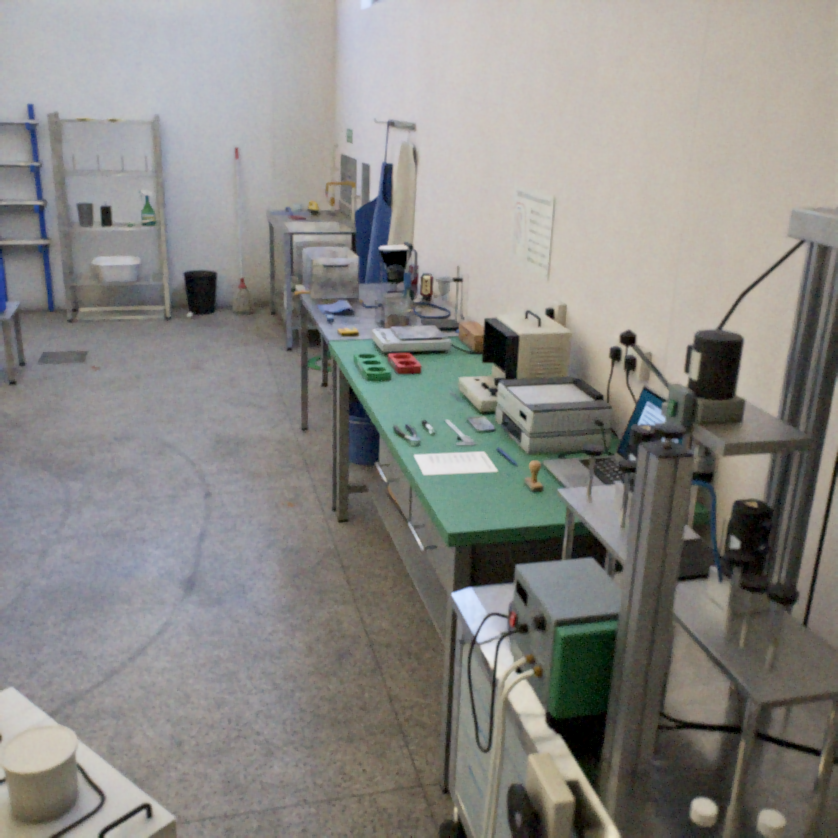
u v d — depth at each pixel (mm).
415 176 5161
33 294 7512
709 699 1761
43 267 7463
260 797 2477
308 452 4827
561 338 3010
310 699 2881
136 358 6359
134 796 1771
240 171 7591
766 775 1567
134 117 7260
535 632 1672
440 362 3599
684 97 2433
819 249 1579
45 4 6858
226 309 7830
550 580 1706
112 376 5955
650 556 1420
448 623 2357
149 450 4782
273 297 7496
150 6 7032
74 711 2789
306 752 2651
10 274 7419
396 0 5393
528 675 1648
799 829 1453
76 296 7600
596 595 1660
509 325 3072
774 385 2127
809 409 1623
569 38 3107
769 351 2139
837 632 1963
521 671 1815
